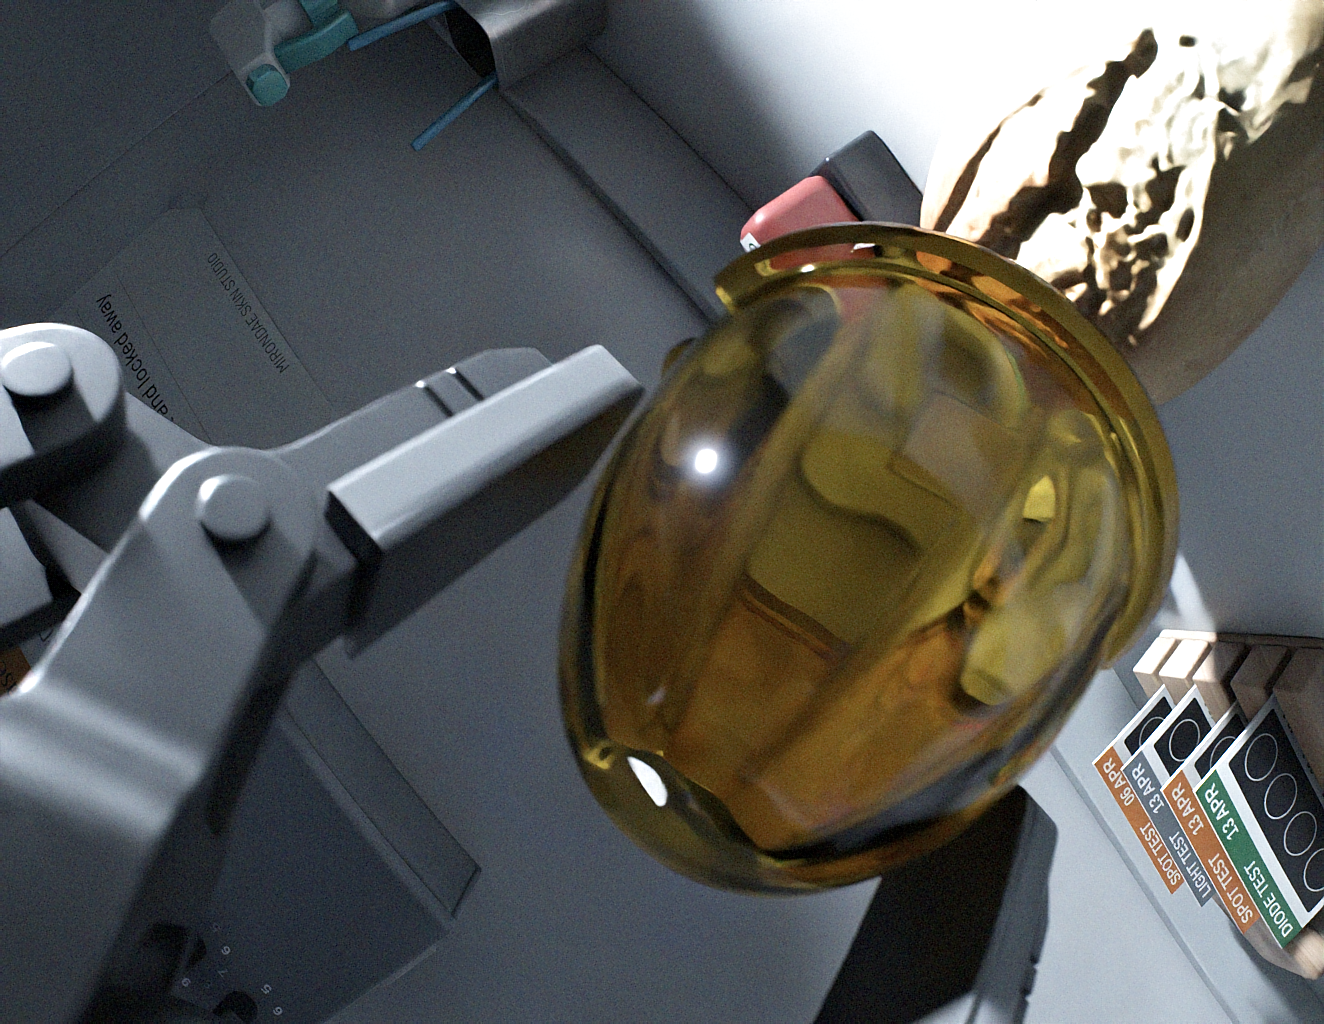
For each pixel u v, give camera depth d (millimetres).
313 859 255
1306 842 208
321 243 361
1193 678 247
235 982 245
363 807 273
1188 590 260
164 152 361
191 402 344
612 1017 327
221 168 362
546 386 65
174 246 352
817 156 289
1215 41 91
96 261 349
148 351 344
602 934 332
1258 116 91
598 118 367
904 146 242
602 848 338
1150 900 352
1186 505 234
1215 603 248
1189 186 101
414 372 357
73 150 354
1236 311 114
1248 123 92
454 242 367
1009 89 121
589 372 69
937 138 225
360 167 368
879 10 200
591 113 367
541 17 300
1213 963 339
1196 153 98
